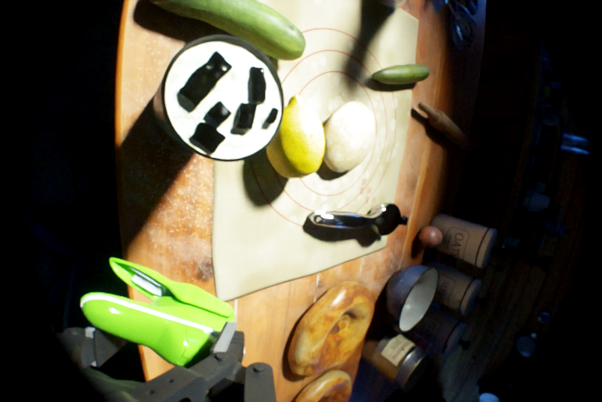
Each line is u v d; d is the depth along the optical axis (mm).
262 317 407
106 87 850
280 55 272
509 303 1982
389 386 912
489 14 1914
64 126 795
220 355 109
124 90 224
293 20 309
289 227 393
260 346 422
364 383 746
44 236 728
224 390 102
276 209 368
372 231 537
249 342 404
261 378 98
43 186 791
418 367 648
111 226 979
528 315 1851
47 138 765
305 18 318
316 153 292
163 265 290
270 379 98
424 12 469
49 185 804
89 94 821
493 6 1715
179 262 301
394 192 551
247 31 244
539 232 1518
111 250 997
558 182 1674
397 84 466
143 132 244
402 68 418
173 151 267
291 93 335
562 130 1615
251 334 402
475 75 681
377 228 474
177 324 138
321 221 400
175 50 241
